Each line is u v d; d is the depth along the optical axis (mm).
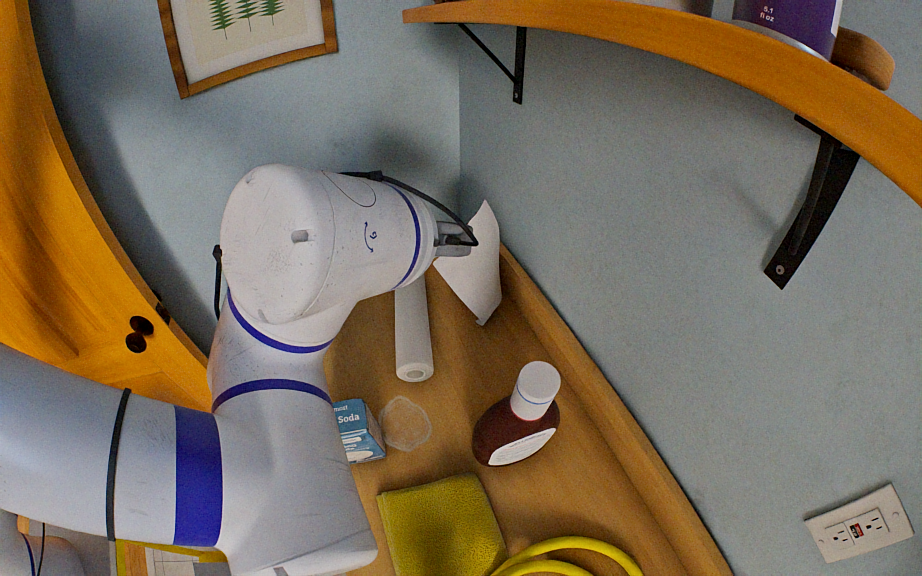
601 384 461
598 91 327
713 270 264
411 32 543
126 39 278
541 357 590
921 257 70
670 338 342
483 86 570
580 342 536
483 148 662
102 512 65
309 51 473
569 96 376
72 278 365
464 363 583
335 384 548
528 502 413
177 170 511
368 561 151
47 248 297
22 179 197
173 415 125
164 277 640
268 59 448
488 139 628
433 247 302
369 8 476
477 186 754
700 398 309
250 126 539
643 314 378
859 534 91
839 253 137
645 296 368
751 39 62
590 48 306
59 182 254
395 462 457
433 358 590
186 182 538
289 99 541
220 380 190
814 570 128
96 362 502
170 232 584
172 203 547
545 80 405
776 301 203
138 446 94
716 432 288
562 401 527
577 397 528
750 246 218
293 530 129
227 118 503
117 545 247
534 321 611
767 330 216
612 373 469
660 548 338
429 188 830
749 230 215
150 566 670
